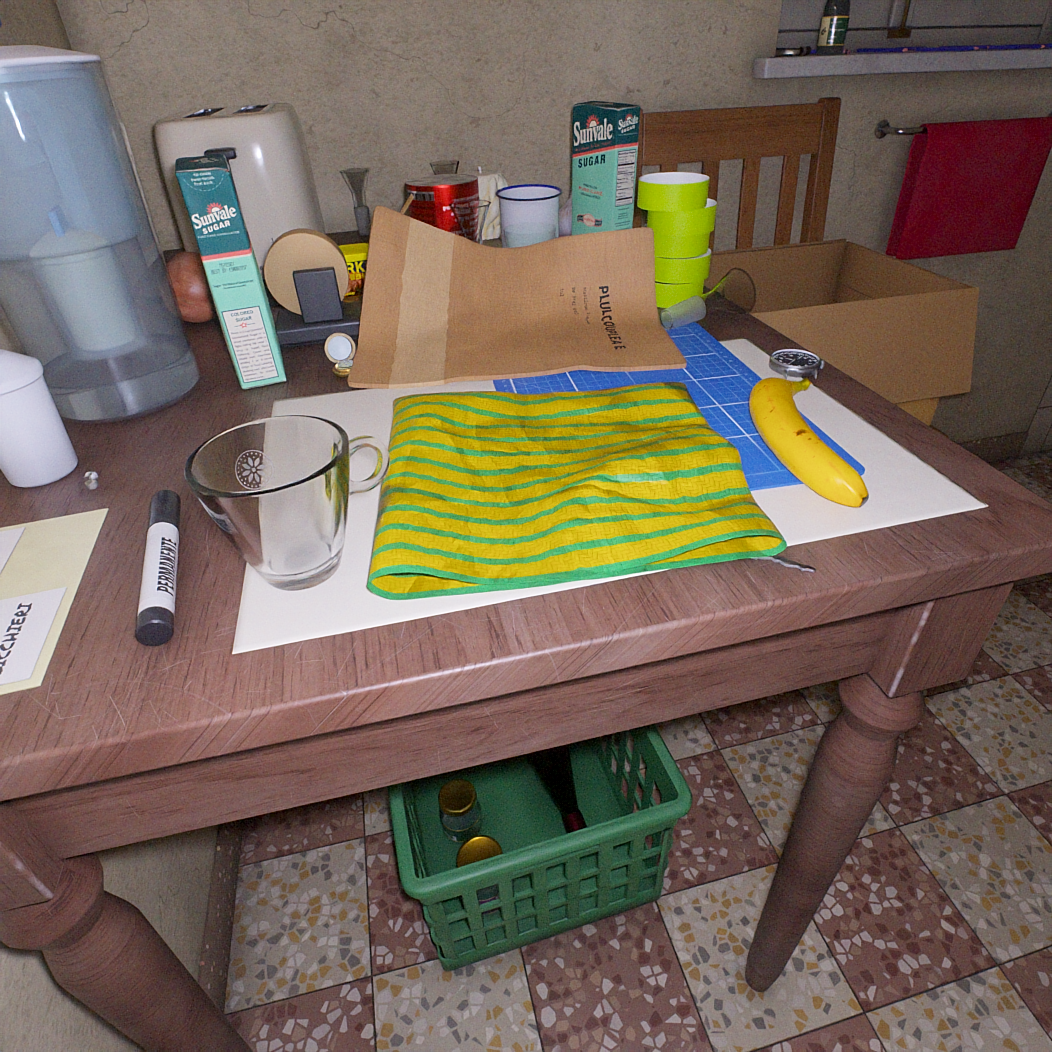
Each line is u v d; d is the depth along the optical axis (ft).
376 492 1.433
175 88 3.136
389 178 3.578
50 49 1.417
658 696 1.395
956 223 4.291
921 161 4.129
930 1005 2.656
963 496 1.332
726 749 3.686
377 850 3.297
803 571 1.168
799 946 2.863
